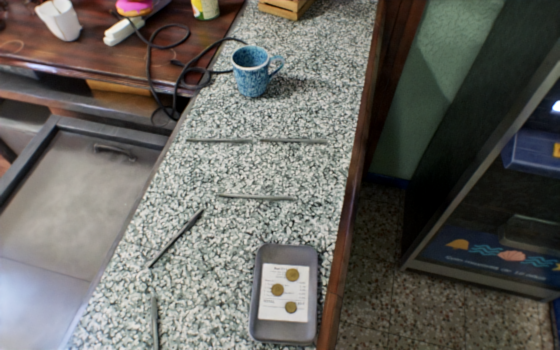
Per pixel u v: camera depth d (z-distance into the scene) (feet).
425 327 5.213
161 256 2.161
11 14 3.610
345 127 2.727
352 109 2.831
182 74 3.005
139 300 2.016
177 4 3.684
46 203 3.260
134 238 2.225
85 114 3.769
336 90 2.949
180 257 2.158
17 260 2.958
